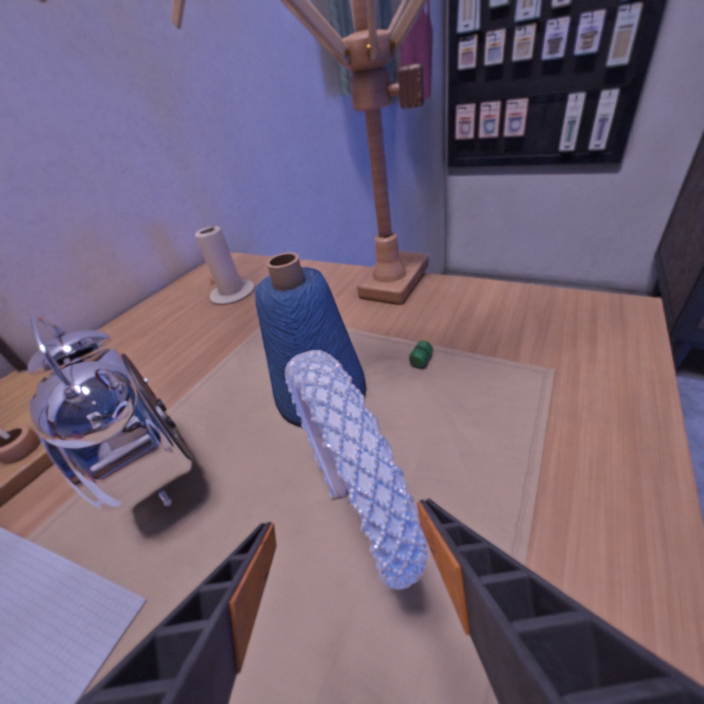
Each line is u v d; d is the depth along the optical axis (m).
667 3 1.252
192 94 0.624
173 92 0.595
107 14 0.498
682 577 0.214
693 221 1.265
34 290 0.483
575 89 1.469
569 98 1.451
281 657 0.210
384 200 0.441
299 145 0.885
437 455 0.300
